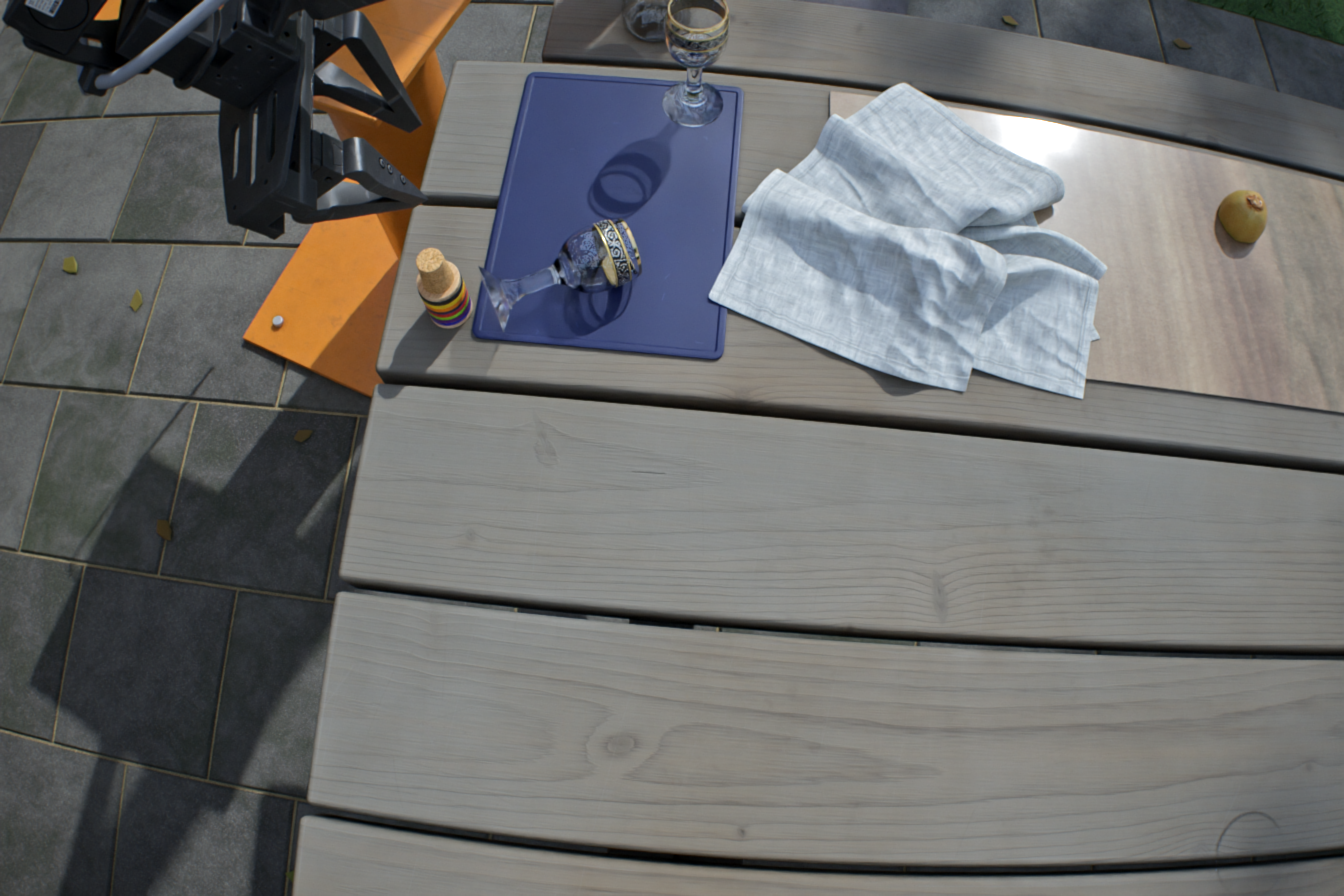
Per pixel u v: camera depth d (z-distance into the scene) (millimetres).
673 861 546
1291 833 531
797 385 627
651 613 577
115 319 1446
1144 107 1099
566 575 581
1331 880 519
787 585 583
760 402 624
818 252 650
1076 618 579
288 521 1343
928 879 526
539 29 1664
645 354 631
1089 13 1738
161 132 1578
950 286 604
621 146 684
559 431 612
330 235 1490
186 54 340
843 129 672
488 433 610
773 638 573
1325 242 685
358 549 582
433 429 610
